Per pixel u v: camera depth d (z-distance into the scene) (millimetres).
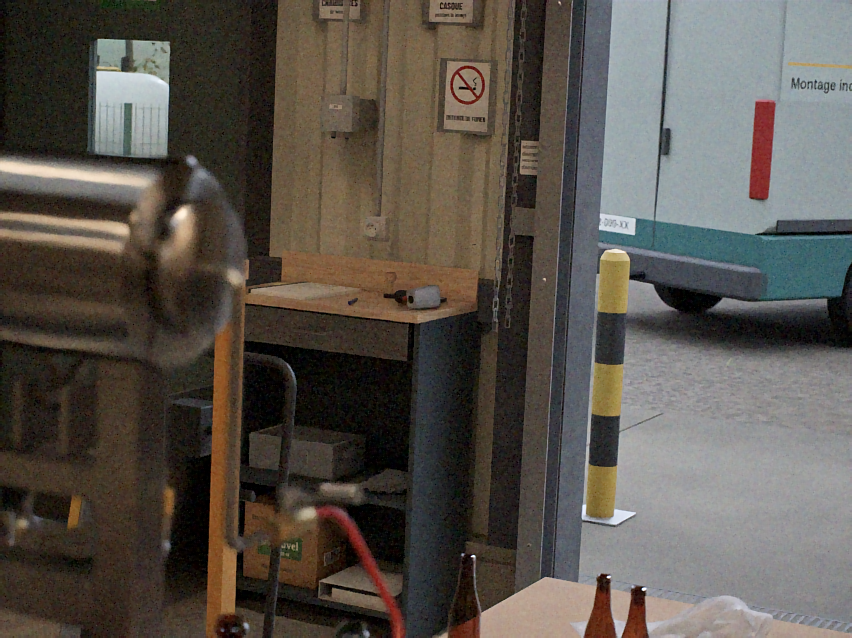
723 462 8118
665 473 7835
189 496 5552
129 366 1287
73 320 1255
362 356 5669
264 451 5540
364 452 5604
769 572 6322
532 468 5341
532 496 5350
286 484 4205
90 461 1347
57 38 6312
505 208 5408
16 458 1358
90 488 1327
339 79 5765
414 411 5188
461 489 5509
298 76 5838
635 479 7691
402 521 5660
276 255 5990
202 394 5457
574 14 5237
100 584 1319
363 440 5591
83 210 1244
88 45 6252
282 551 5547
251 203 5875
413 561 5267
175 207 1259
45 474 1346
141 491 1304
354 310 5225
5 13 6412
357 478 5536
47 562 1395
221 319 1298
